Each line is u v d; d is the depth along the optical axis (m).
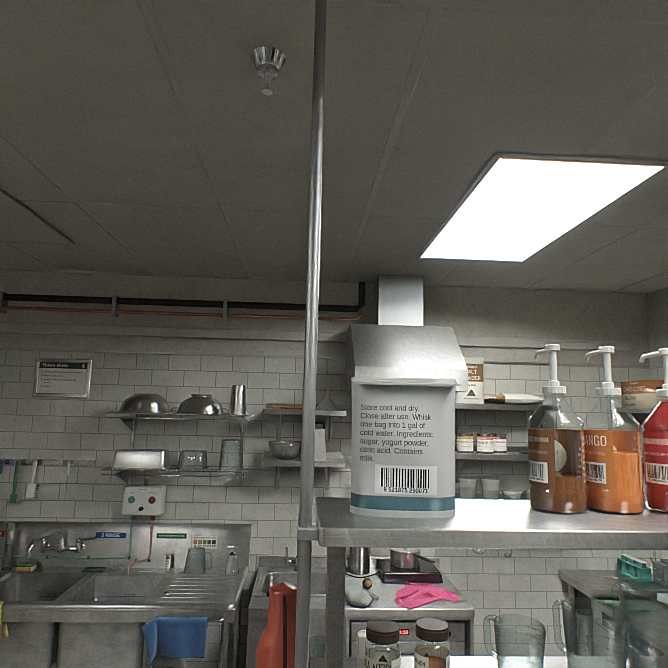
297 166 1.866
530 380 3.562
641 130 1.577
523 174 1.853
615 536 0.887
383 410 0.985
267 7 1.127
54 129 1.653
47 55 1.301
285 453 3.176
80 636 2.619
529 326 3.615
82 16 1.166
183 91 1.441
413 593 2.850
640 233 2.467
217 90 1.428
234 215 2.361
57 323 3.436
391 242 2.688
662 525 0.943
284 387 3.461
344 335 3.500
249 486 3.365
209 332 3.452
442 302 3.603
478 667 1.082
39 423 3.343
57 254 3.053
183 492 3.336
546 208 2.155
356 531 0.864
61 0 1.121
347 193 2.090
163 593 2.782
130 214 2.379
